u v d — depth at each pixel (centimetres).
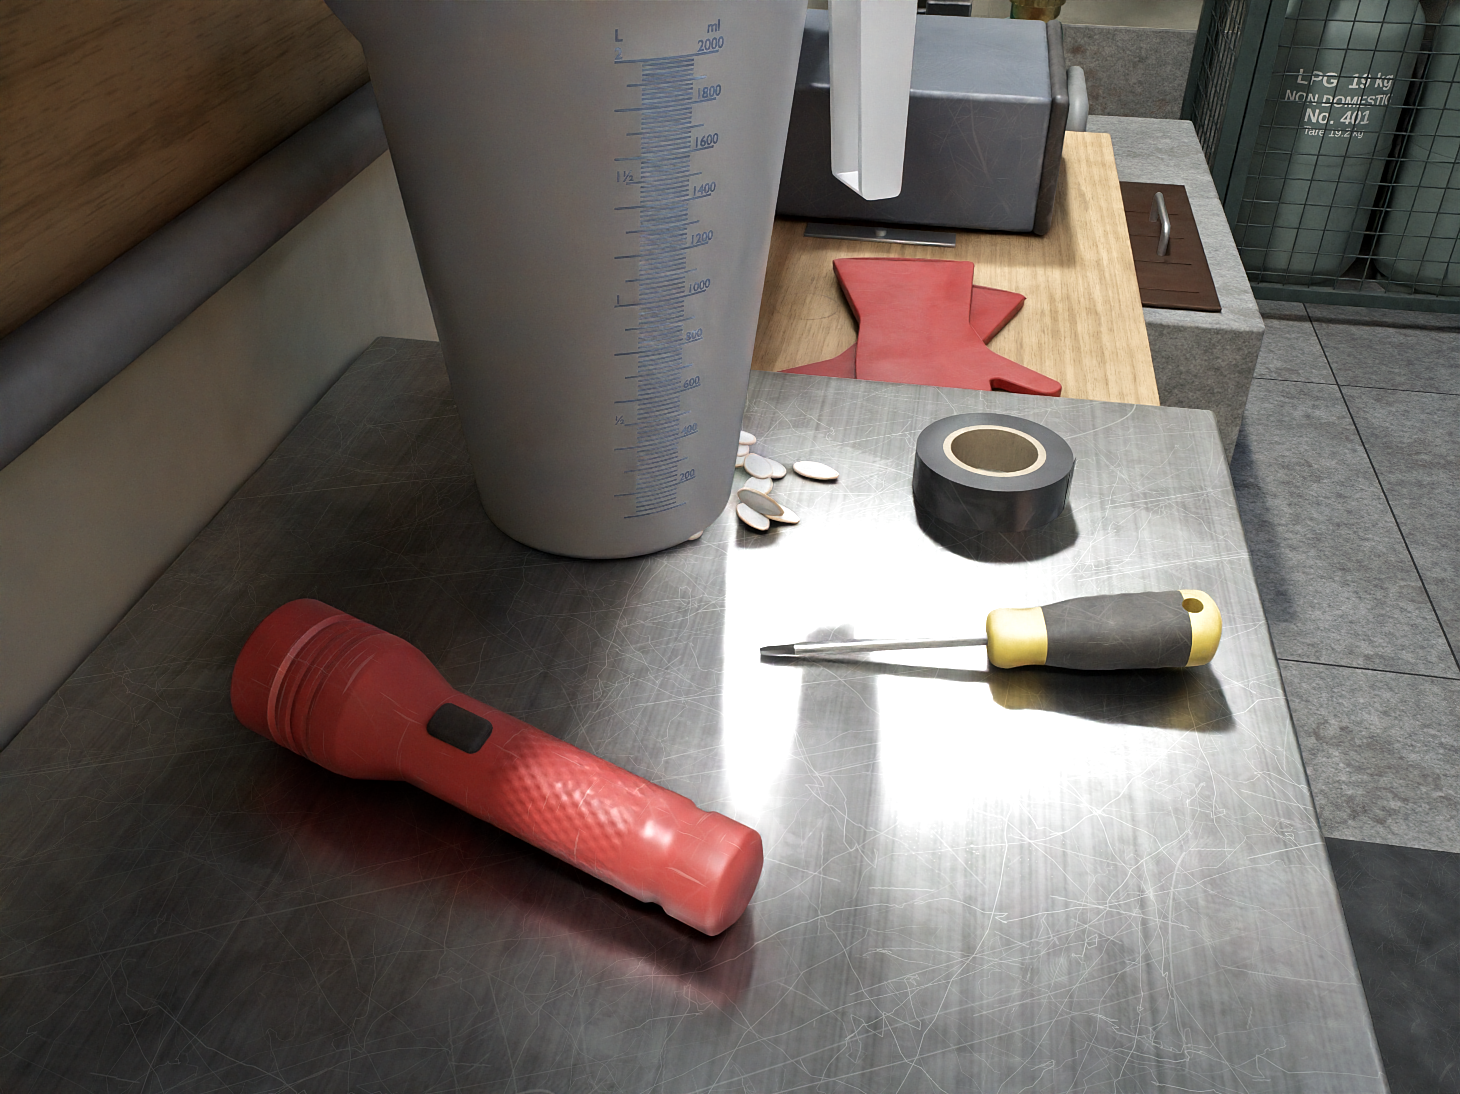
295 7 50.9
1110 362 104.3
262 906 36.7
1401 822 165.7
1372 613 200.8
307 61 52.3
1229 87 261.3
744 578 49.5
